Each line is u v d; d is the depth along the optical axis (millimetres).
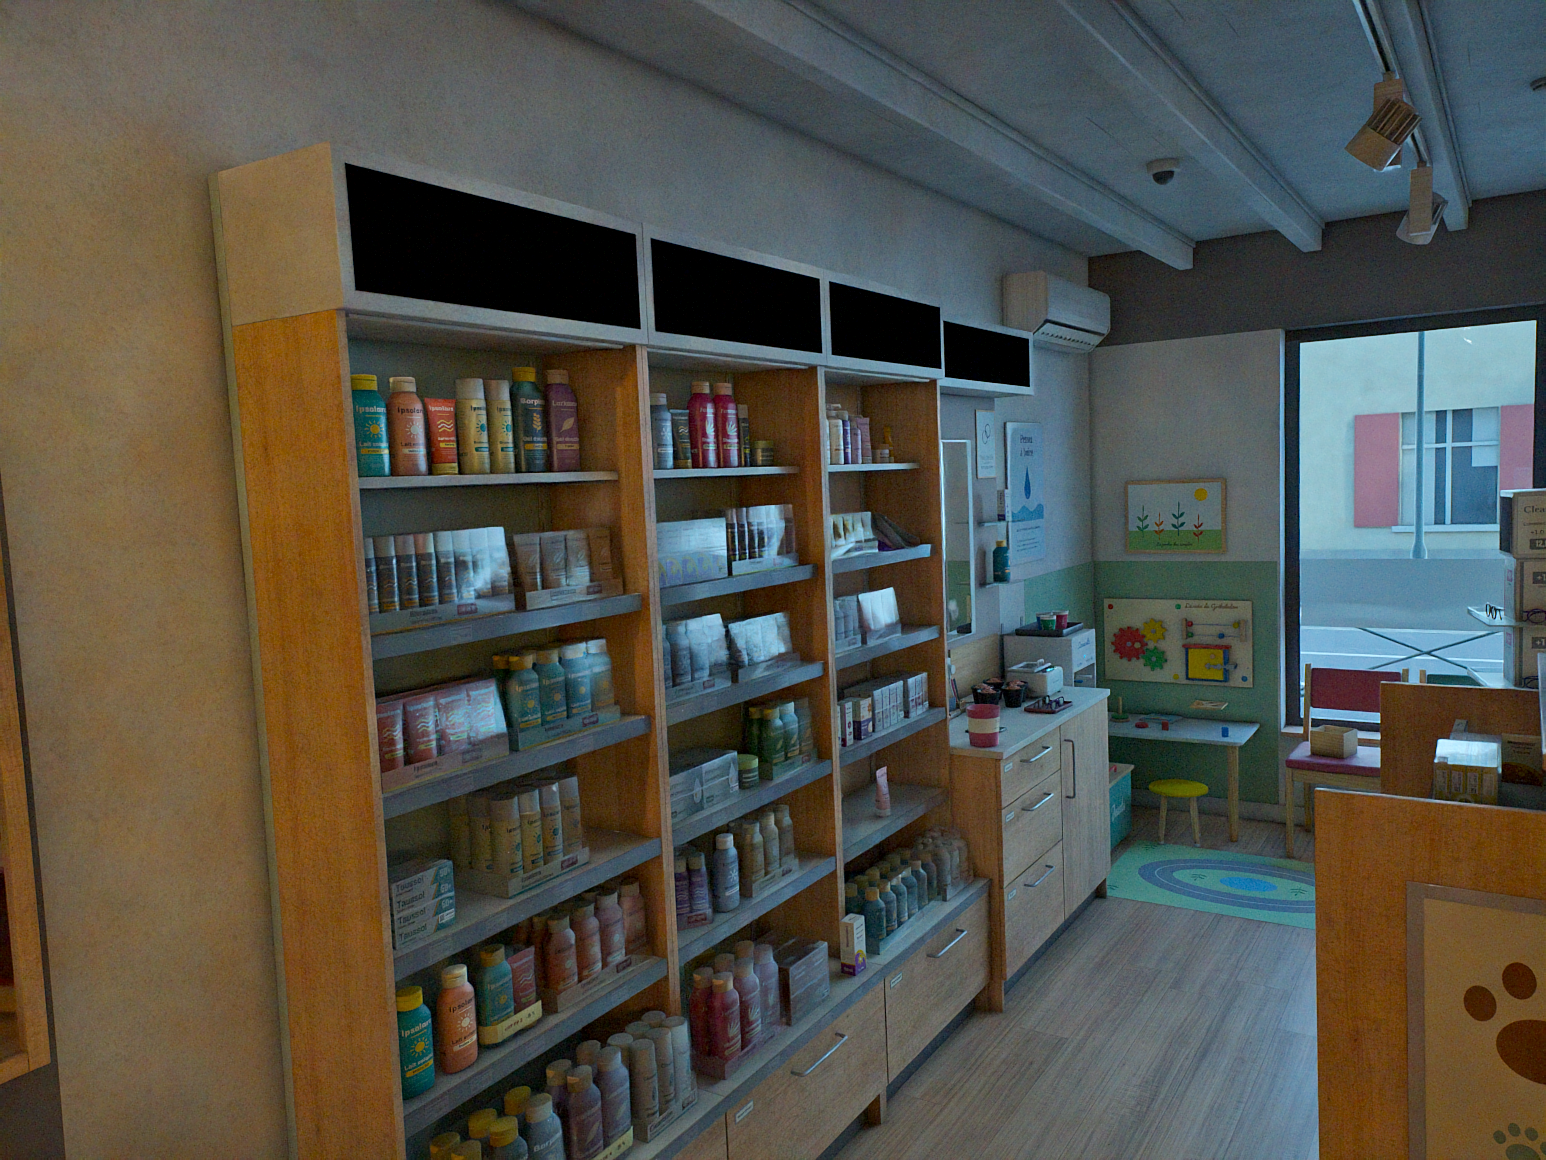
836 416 3610
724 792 2906
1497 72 3456
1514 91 3651
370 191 1916
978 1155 3148
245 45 2090
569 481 2581
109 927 1908
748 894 3009
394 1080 2007
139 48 1934
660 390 3046
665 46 2914
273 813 2113
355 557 1923
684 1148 2495
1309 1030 3762
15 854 1767
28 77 1795
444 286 2047
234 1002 2092
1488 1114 1801
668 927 2647
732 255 2793
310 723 2030
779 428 3261
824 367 3236
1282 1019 3840
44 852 1823
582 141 2829
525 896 2290
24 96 1791
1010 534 5210
